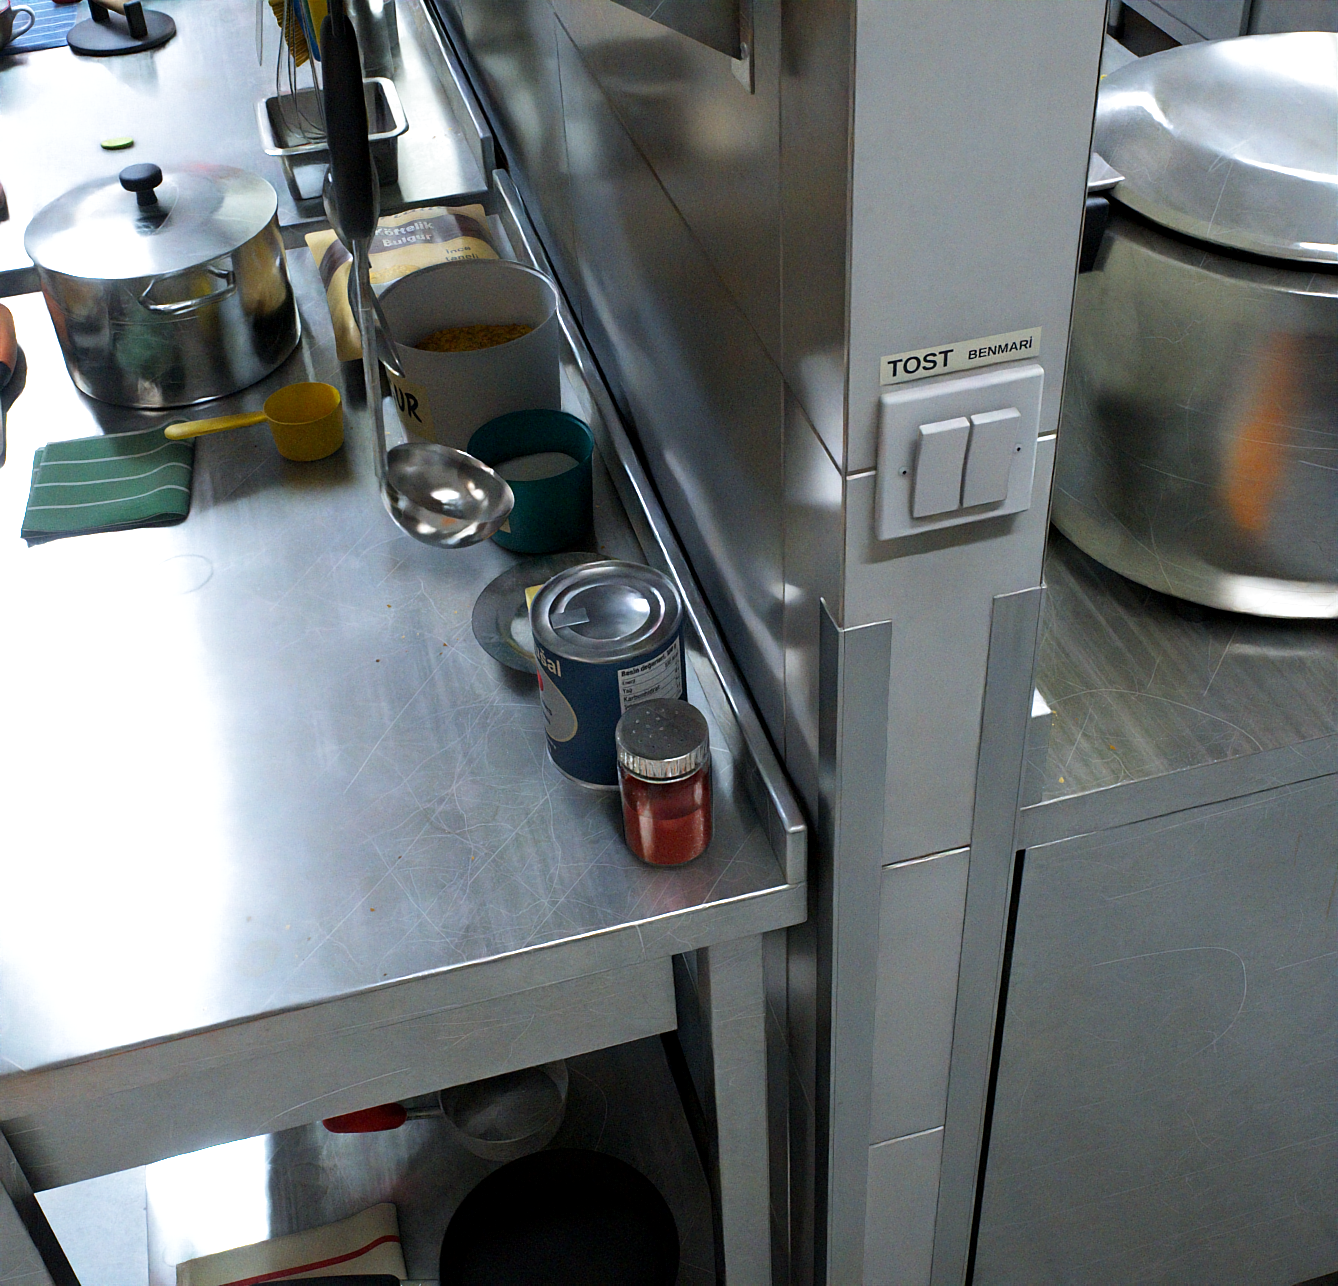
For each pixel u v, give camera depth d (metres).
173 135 2.028
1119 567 1.227
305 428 1.445
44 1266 1.135
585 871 1.091
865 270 0.786
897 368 0.823
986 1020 1.182
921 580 0.914
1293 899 1.228
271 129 1.883
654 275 1.208
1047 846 1.116
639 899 1.071
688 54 0.986
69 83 2.173
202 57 2.217
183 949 1.060
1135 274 1.088
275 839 1.128
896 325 0.809
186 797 1.163
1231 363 1.071
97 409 1.559
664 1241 1.639
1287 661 1.178
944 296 0.806
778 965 1.282
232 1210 1.707
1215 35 3.826
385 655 1.268
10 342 1.607
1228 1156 1.439
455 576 1.337
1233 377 1.076
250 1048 1.032
